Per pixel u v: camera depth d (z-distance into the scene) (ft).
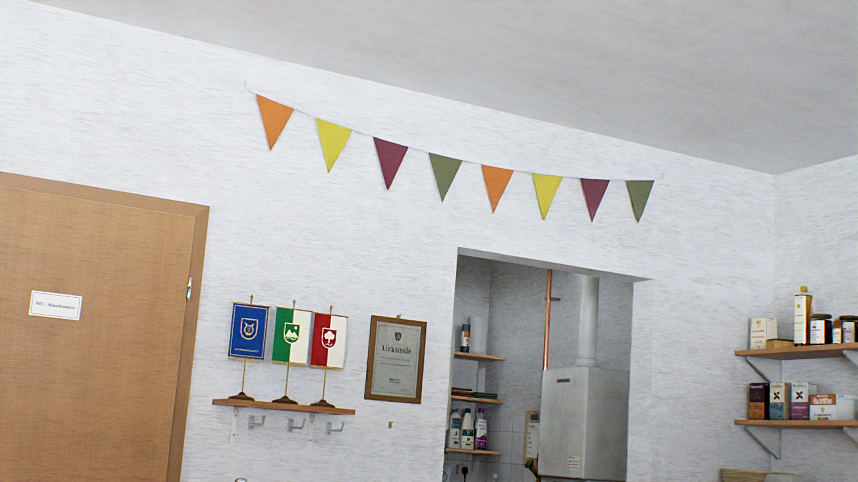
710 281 16.569
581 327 20.249
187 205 12.940
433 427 14.098
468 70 13.698
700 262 16.528
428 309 14.292
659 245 16.208
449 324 14.406
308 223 13.676
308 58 13.671
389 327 13.953
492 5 11.685
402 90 14.549
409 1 11.732
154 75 13.019
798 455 16.188
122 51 12.880
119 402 12.224
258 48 13.446
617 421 19.481
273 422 13.126
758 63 12.793
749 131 15.332
